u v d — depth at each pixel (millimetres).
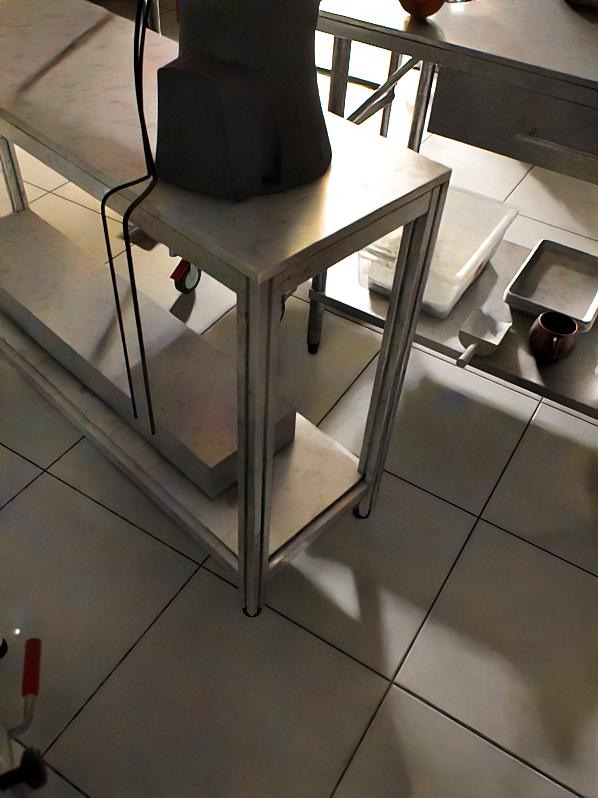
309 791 1182
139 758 1202
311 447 1518
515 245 1997
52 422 1722
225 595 1425
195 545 1502
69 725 1233
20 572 1434
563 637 1403
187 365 1528
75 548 1480
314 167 933
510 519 1598
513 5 1395
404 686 1316
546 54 1211
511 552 1536
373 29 1279
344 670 1330
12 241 1815
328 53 3553
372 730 1257
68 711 1249
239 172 871
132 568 1455
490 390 1892
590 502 1646
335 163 981
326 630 1385
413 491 1638
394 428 1774
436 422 1797
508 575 1496
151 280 2146
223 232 842
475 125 1295
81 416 1556
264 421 998
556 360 1658
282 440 1492
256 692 1292
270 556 1328
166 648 1340
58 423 1721
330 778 1198
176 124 849
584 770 1230
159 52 1228
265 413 985
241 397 961
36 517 1528
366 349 1980
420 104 1872
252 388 927
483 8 1370
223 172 862
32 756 468
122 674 1301
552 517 1609
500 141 1288
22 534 1496
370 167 978
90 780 1174
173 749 1215
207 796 1167
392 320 1173
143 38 879
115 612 1385
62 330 1584
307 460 1492
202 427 1405
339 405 1820
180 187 910
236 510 1391
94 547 1485
